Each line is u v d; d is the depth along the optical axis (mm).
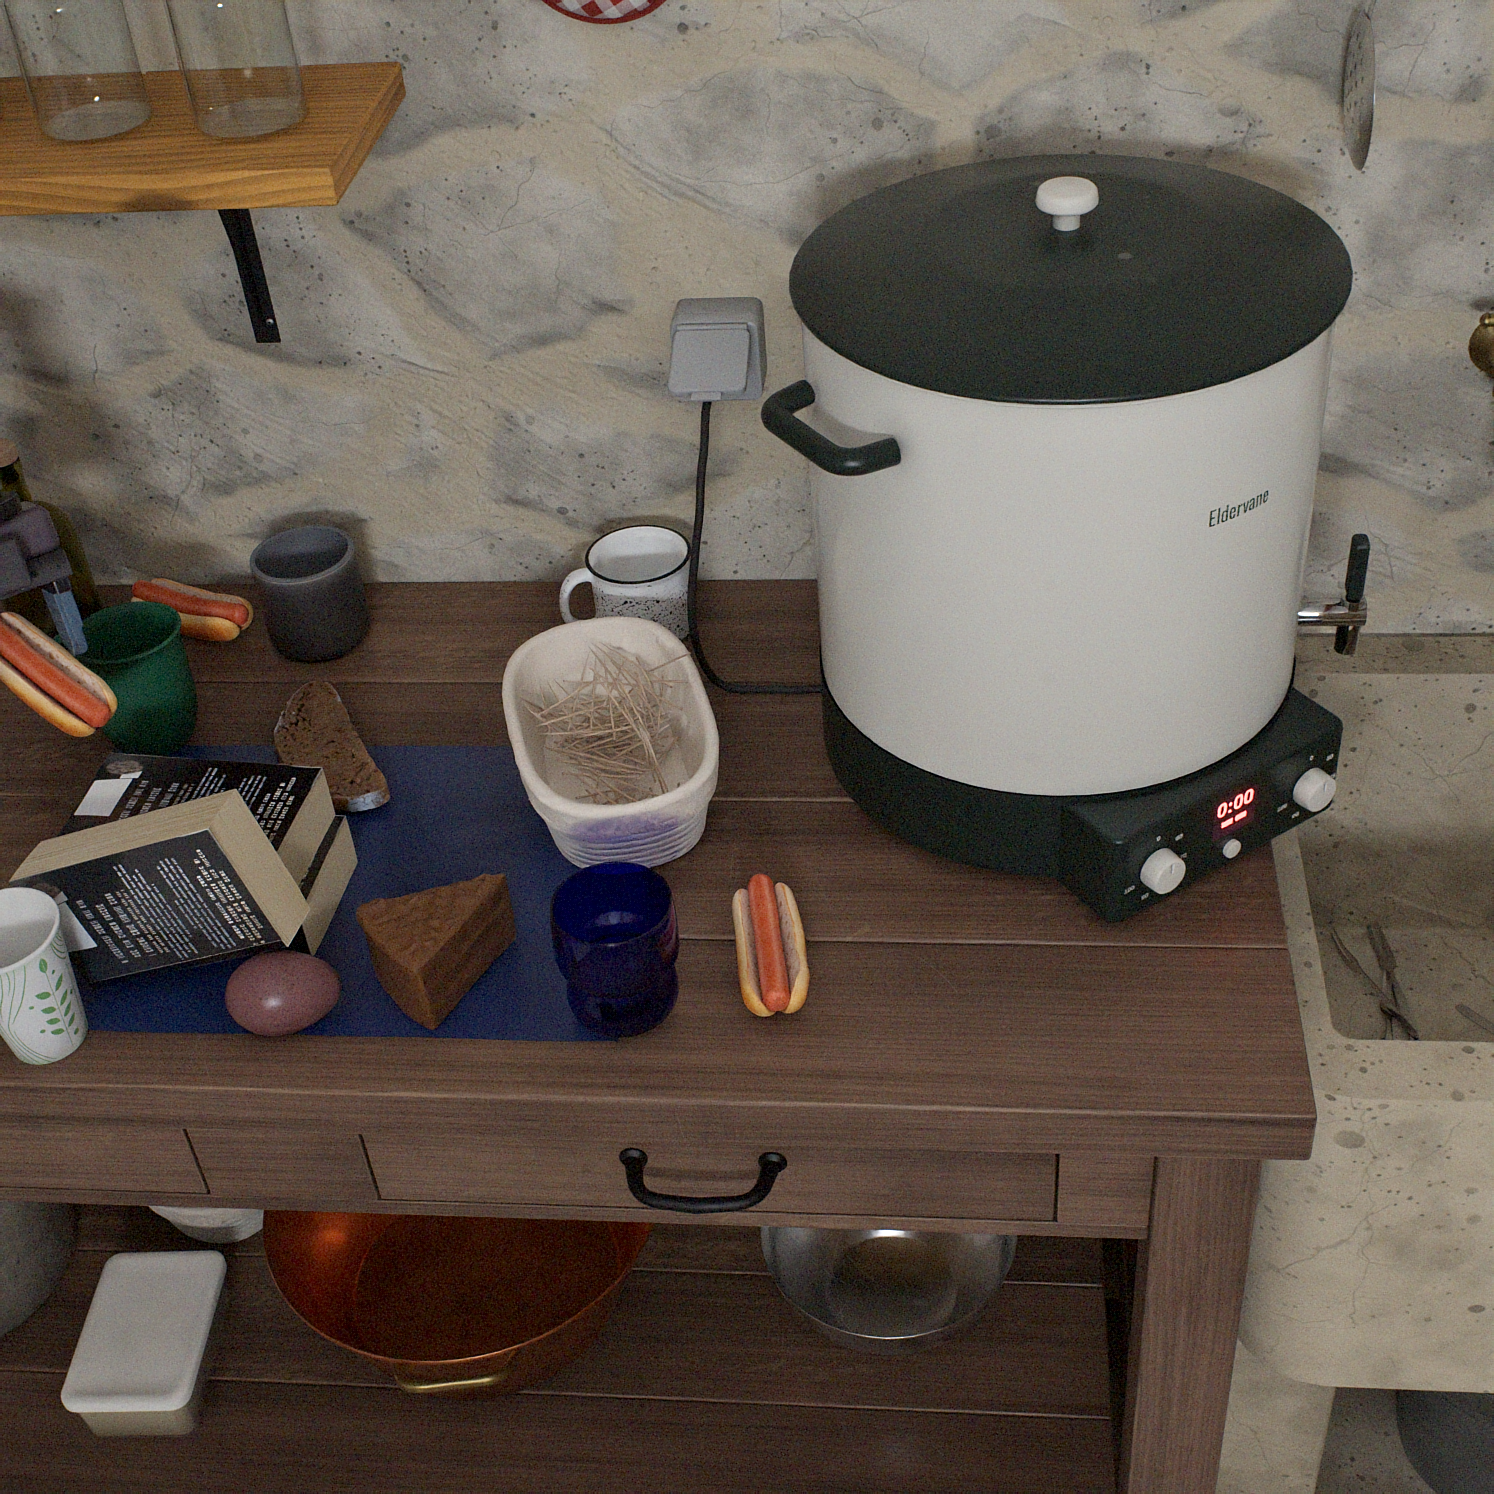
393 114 1485
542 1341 1734
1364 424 1616
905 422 1224
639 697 1552
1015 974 1361
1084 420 1175
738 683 1649
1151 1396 1495
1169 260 1237
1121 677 1297
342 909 1463
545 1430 1808
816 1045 1323
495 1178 1425
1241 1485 1765
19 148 1415
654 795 1500
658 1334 1880
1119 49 1443
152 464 1758
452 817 1538
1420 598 1717
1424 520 1668
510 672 1546
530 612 1755
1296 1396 1671
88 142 1414
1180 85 1456
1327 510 1671
